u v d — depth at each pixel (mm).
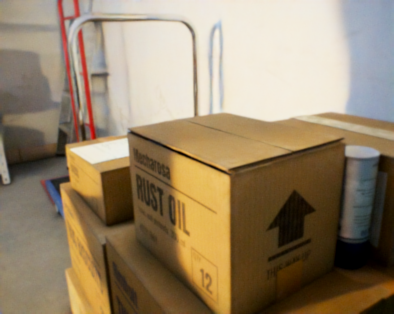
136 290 559
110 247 646
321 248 507
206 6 1297
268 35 1059
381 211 533
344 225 520
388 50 765
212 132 530
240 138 492
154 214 556
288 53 1006
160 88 1741
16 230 1632
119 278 631
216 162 398
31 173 2370
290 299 483
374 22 780
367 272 532
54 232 1603
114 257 635
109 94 2426
